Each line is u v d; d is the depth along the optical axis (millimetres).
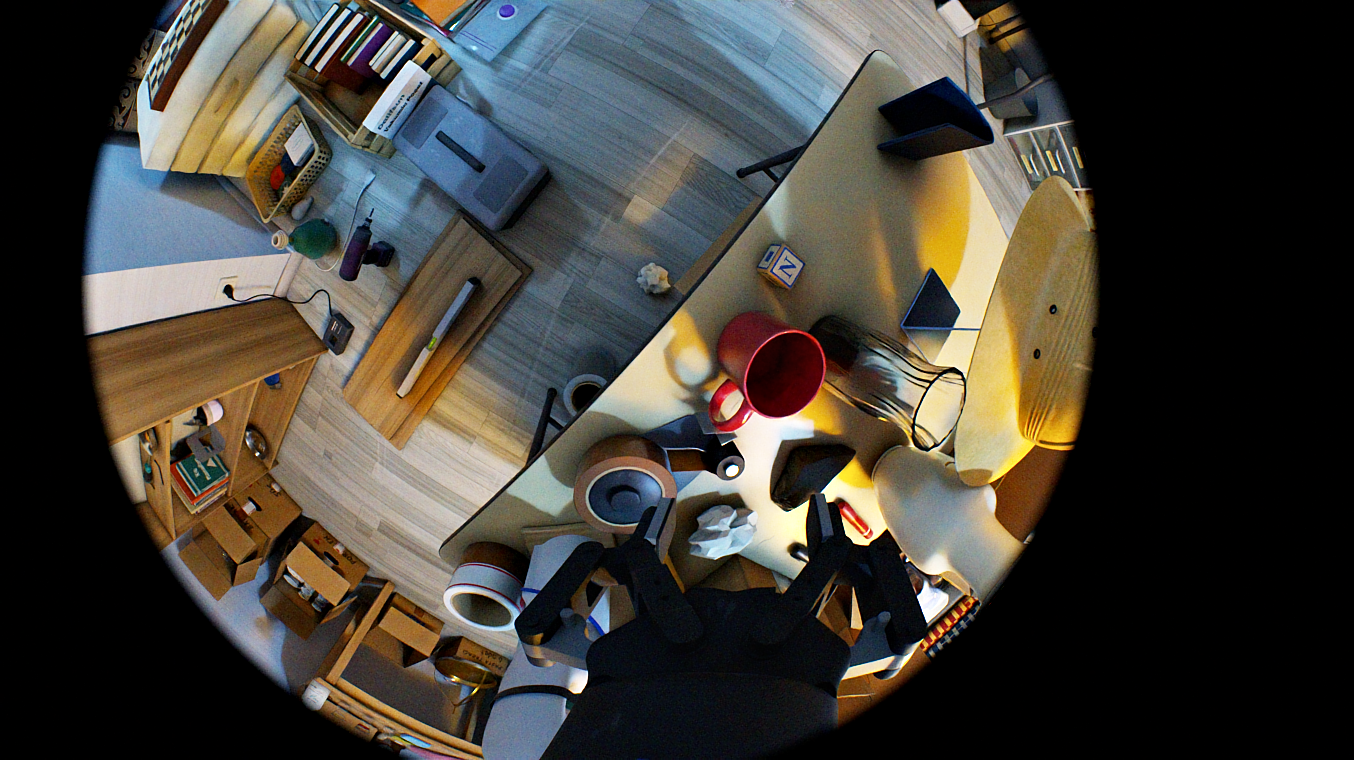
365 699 666
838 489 422
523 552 451
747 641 77
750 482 425
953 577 342
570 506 438
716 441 405
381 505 1274
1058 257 153
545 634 94
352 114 1106
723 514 401
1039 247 167
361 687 900
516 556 439
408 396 1177
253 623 785
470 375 1191
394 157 1135
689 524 435
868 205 385
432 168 954
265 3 642
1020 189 1001
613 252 1133
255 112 968
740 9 1031
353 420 1237
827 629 72
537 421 1195
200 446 797
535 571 383
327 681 630
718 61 1059
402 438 1213
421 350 1158
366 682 949
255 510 1085
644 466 373
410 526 1277
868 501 423
